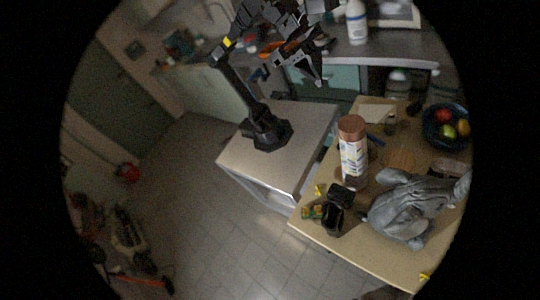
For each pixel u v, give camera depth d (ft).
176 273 4.809
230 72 2.163
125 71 8.038
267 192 5.196
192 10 5.858
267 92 6.136
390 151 1.938
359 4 2.105
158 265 5.210
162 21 7.718
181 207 6.283
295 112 2.983
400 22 2.263
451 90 2.198
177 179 7.323
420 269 1.250
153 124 9.851
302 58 1.132
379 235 1.562
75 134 7.072
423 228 1.121
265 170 2.533
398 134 2.044
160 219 6.374
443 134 1.651
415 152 1.837
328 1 0.801
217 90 5.800
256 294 3.738
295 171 2.321
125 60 7.915
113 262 5.156
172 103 10.287
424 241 1.230
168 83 8.342
